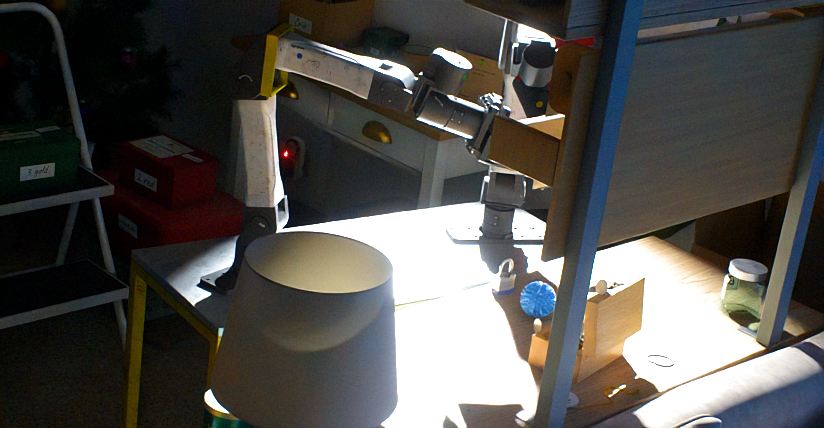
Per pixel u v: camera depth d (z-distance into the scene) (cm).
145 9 467.0
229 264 282.5
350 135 384.2
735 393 242.8
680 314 279.9
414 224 312.2
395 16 419.8
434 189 366.6
